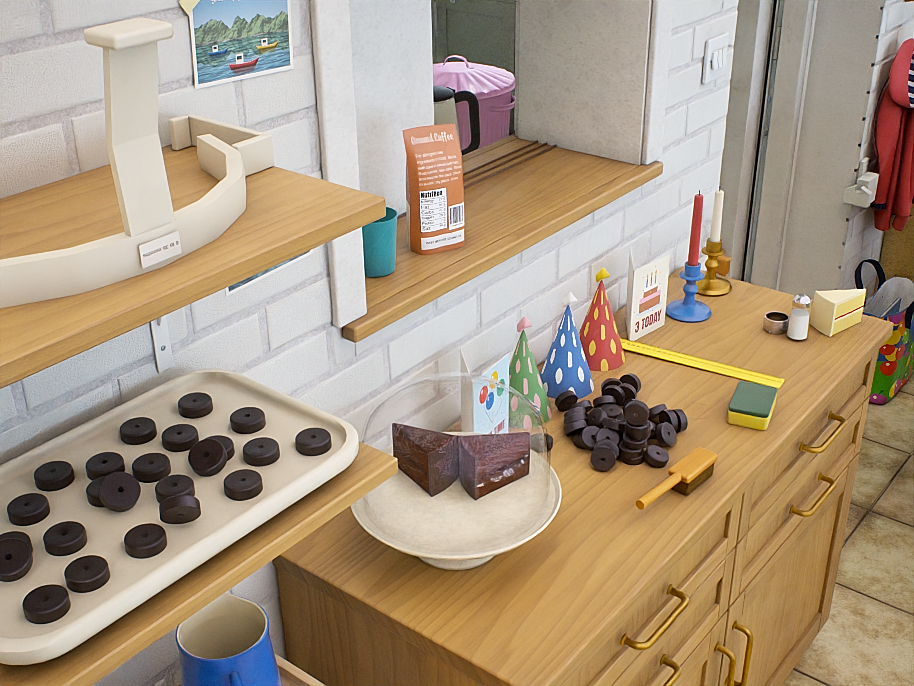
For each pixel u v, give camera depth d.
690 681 1.829
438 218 1.711
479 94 4.309
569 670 1.349
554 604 1.434
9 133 1.065
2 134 1.060
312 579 1.503
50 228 1.002
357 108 1.717
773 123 3.195
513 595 1.450
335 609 1.504
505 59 5.447
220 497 1.101
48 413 1.190
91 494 1.087
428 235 1.717
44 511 1.072
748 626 2.010
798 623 2.301
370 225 1.610
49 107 1.089
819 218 3.266
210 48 1.220
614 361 1.973
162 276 0.907
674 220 2.283
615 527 1.574
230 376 1.292
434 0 5.585
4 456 1.161
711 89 2.250
